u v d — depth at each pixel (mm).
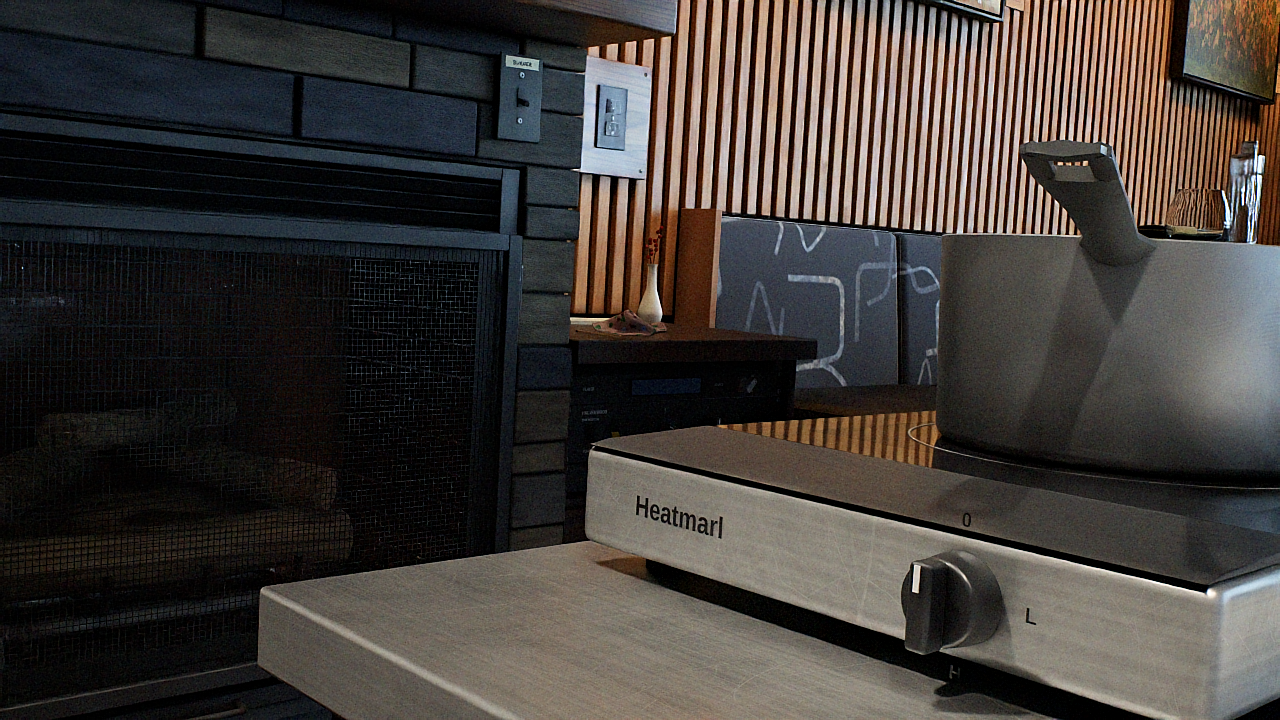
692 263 2466
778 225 2607
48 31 1302
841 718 400
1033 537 416
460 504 1754
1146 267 526
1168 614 377
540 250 1752
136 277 1755
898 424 674
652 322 2366
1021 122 3279
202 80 1410
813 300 2663
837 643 480
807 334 2649
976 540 427
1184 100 3858
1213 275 521
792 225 2640
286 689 1543
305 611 486
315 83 1494
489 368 1719
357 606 493
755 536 501
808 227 2673
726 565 513
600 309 2369
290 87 1481
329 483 1680
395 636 458
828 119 2753
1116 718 415
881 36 2846
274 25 1457
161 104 1383
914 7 2935
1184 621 373
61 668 1376
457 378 1756
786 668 447
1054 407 548
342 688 464
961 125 3103
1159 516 448
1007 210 3261
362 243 1571
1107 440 538
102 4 1335
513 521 1755
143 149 1428
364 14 1540
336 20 1517
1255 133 4220
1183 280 523
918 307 2920
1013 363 561
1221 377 527
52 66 1304
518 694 405
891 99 2893
